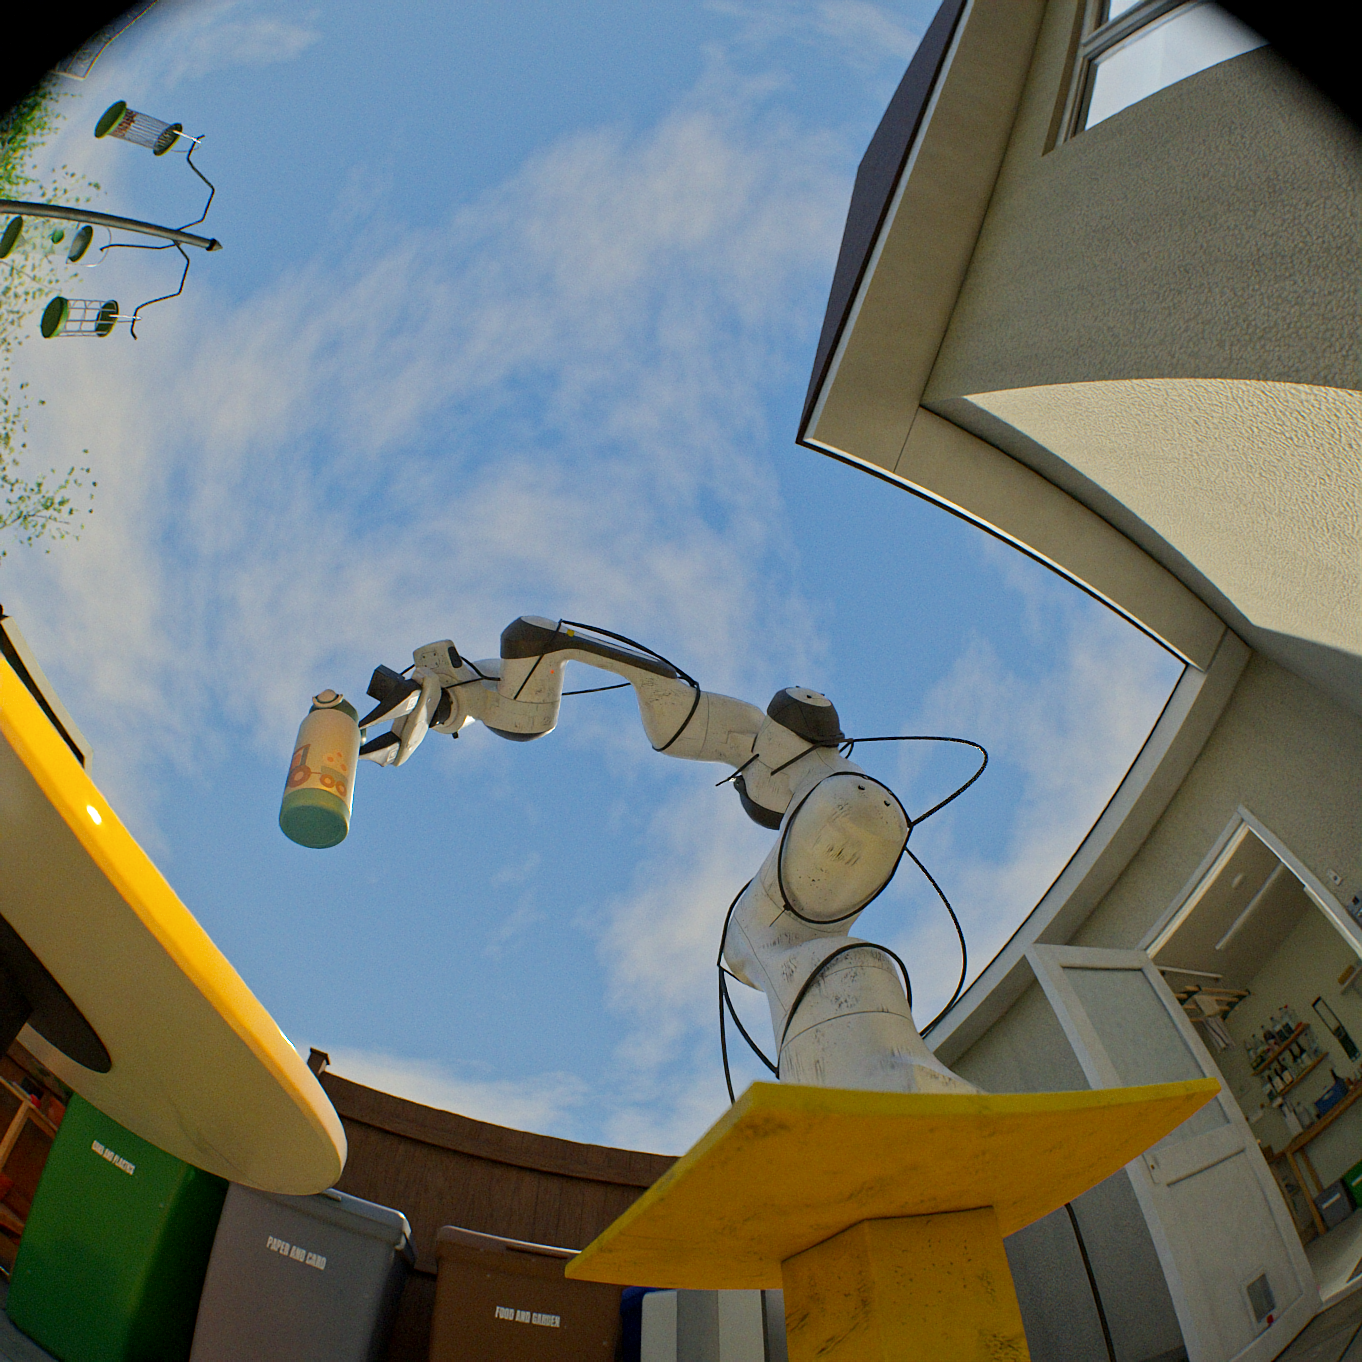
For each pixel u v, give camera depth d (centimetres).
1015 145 80.8
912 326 130.0
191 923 17.5
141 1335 55.6
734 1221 22.9
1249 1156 108.8
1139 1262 134.7
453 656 75.5
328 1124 24.4
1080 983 189.2
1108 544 161.0
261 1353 70.0
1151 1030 169.1
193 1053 20.7
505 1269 118.8
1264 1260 70.6
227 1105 23.8
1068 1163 23.0
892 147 115.9
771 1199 21.1
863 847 47.8
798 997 40.5
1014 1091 264.2
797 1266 26.8
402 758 72.2
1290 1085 231.9
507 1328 105.0
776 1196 20.9
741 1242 25.4
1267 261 24.3
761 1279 32.4
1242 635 168.6
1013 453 146.4
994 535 176.4
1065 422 95.7
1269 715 165.0
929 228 110.1
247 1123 24.9
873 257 124.2
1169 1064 153.1
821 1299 23.2
